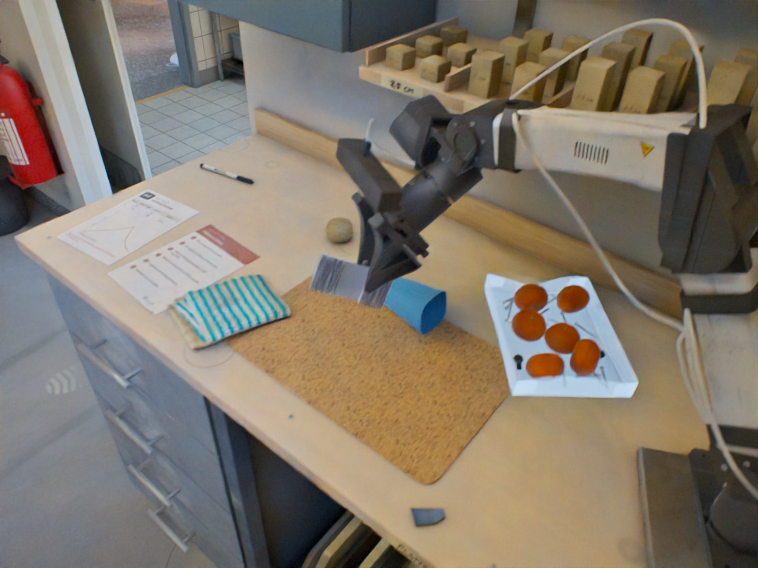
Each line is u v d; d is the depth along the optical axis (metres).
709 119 0.478
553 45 0.890
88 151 2.322
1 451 1.748
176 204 1.170
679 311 0.951
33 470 1.704
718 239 0.486
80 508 1.620
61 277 1.003
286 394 0.812
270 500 1.207
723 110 0.498
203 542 1.392
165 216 1.136
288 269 1.025
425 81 0.786
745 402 0.556
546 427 0.785
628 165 0.532
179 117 3.559
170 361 0.859
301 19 0.865
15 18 1.994
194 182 1.239
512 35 0.911
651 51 0.810
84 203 2.415
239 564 1.273
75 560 1.511
